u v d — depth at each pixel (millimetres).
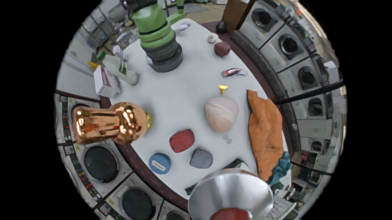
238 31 1169
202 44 334
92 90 792
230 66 339
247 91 338
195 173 281
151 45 167
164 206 746
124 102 159
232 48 1360
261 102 262
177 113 294
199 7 1468
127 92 274
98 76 155
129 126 146
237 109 267
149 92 287
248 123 325
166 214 608
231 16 966
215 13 1490
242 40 1198
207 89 315
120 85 270
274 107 288
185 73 310
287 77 967
